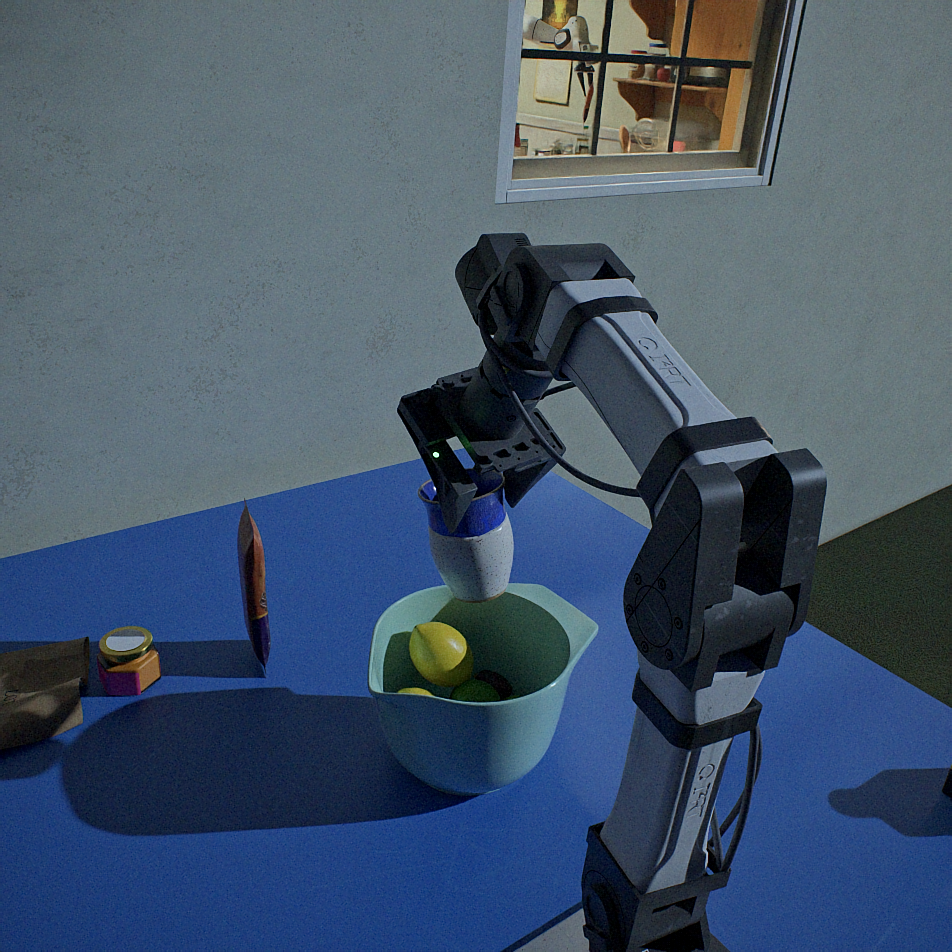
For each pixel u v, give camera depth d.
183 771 0.934
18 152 1.142
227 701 1.033
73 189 1.196
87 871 0.820
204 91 1.250
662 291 1.994
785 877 0.863
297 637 1.148
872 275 2.508
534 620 0.994
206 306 1.369
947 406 3.137
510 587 1.013
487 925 0.797
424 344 1.648
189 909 0.792
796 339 2.395
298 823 0.884
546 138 1.663
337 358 1.546
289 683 1.068
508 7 1.497
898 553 2.928
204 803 0.899
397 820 0.895
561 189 1.714
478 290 0.728
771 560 0.535
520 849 0.873
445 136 1.511
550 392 0.813
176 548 1.317
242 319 1.412
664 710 0.570
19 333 1.223
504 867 0.853
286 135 1.345
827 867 0.877
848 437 2.780
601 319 0.595
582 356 0.606
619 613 1.241
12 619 1.143
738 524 0.501
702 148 1.926
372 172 1.454
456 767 0.872
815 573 2.783
